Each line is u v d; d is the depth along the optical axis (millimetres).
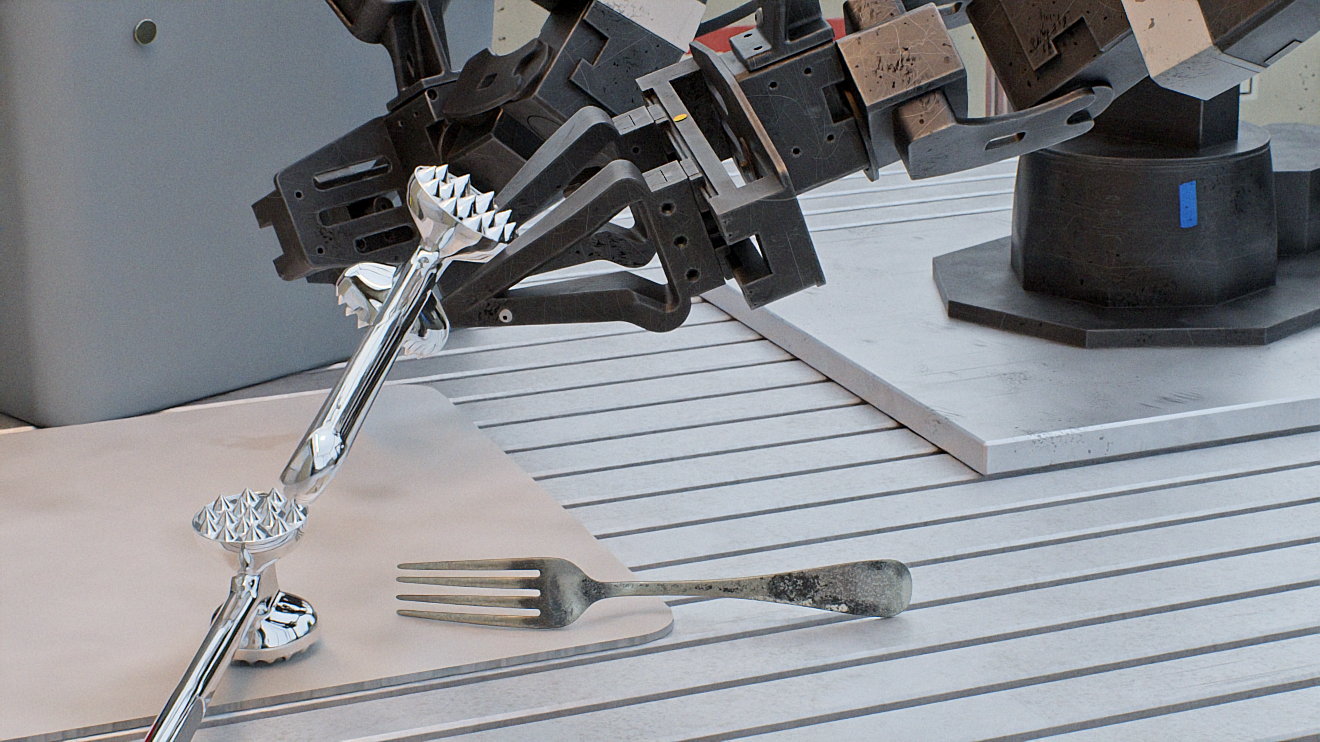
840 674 941
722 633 982
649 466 1163
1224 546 1055
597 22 1038
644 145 893
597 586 982
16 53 1162
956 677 936
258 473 1153
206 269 1248
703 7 1060
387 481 1140
